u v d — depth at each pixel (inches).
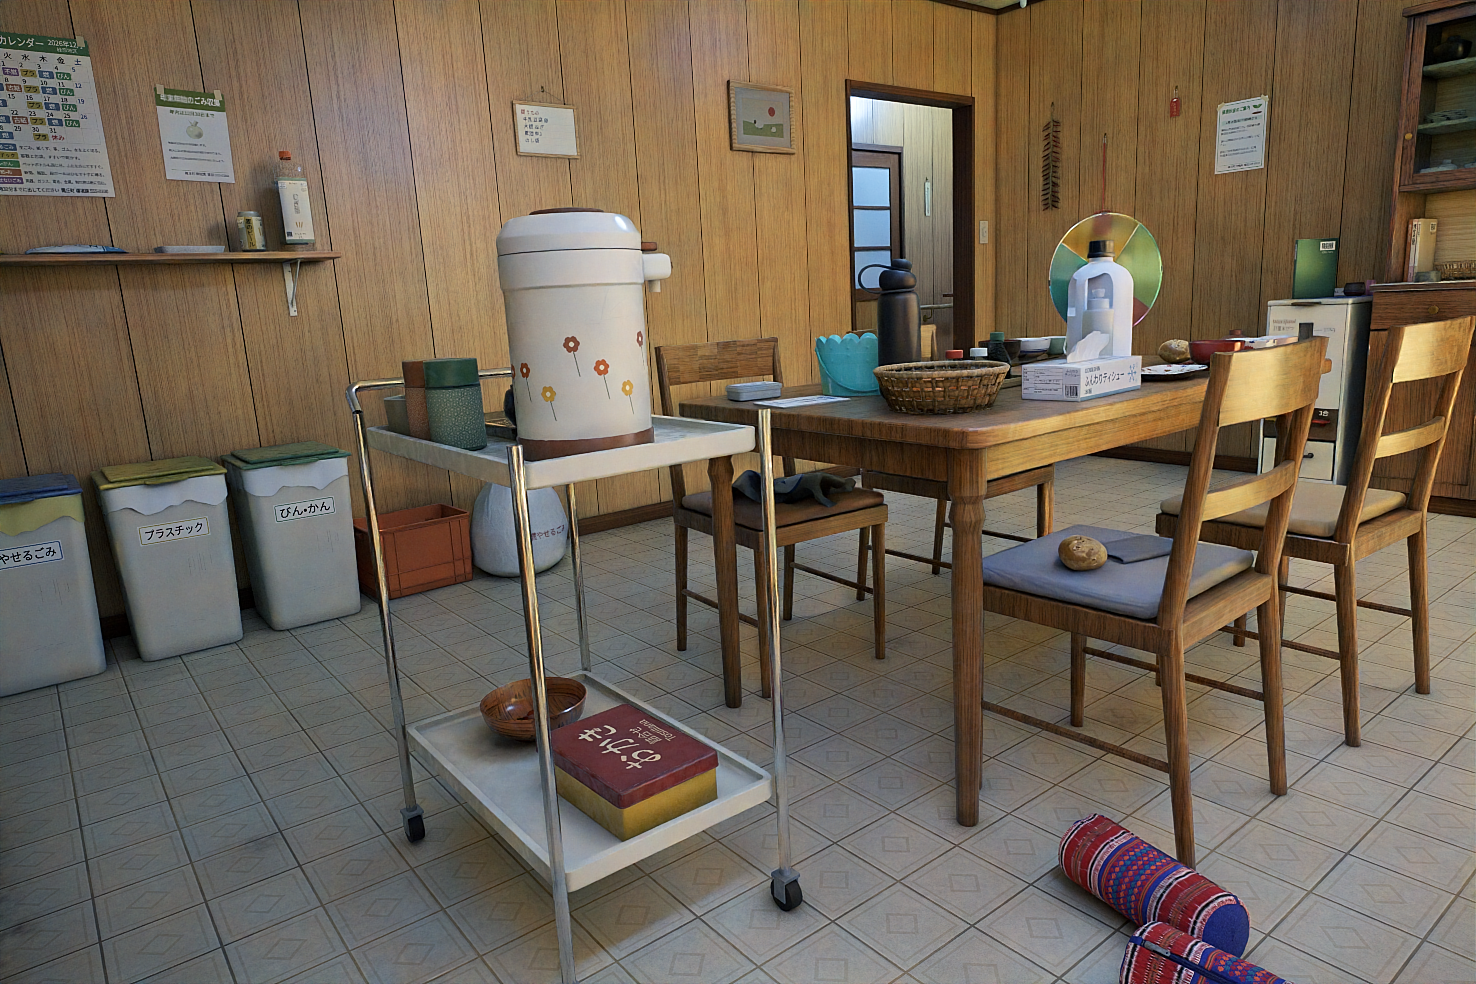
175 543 106.76
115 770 81.31
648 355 160.35
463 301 139.04
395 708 65.65
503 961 54.84
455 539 130.81
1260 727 78.22
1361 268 158.40
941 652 97.97
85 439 112.45
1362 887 57.38
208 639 110.52
